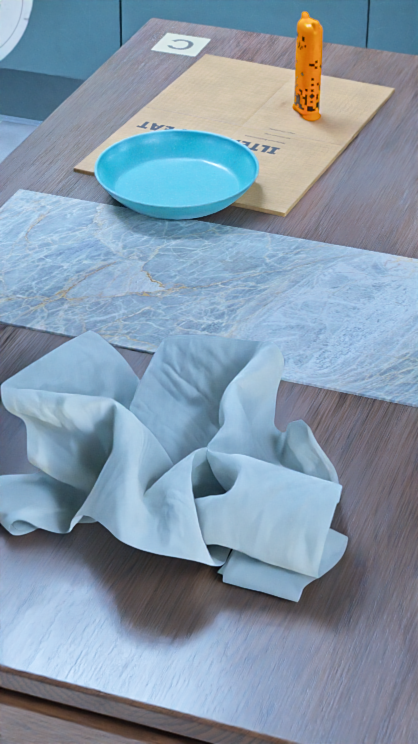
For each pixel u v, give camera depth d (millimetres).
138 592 1089
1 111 3664
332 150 1619
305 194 1552
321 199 1544
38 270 1427
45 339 1341
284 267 1435
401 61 1809
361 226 1501
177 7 3322
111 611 1074
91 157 1602
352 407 1266
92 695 1015
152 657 1039
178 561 1115
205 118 1676
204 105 1702
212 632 1058
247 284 1411
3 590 1090
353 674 1028
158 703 1006
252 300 1389
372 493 1178
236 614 1072
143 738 1028
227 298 1392
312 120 1671
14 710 1053
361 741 981
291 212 1522
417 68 1794
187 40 1852
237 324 1358
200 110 1692
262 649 1045
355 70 1788
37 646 1046
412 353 1324
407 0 3155
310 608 1077
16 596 1085
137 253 1453
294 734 986
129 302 1385
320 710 1002
